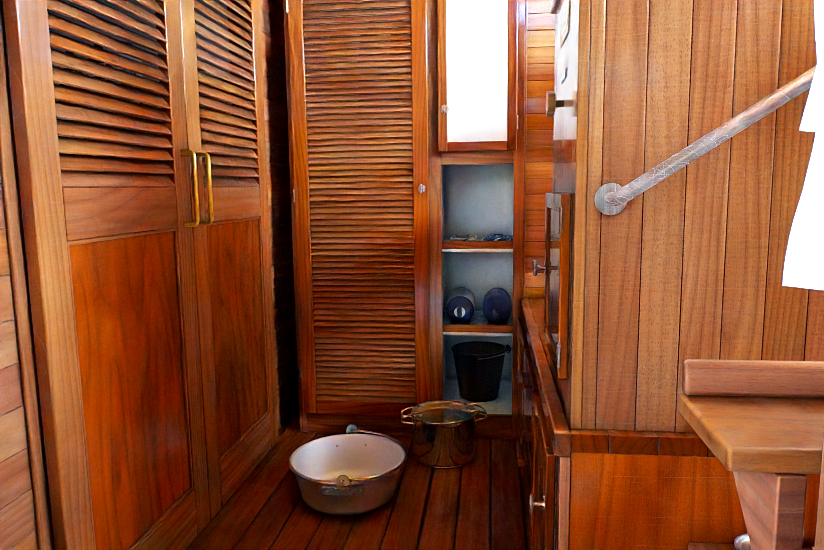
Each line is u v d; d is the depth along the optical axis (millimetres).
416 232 2544
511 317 2898
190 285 1854
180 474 1817
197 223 1812
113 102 1494
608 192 1113
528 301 2499
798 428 427
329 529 1954
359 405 2673
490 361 2744
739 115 1016
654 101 1088
